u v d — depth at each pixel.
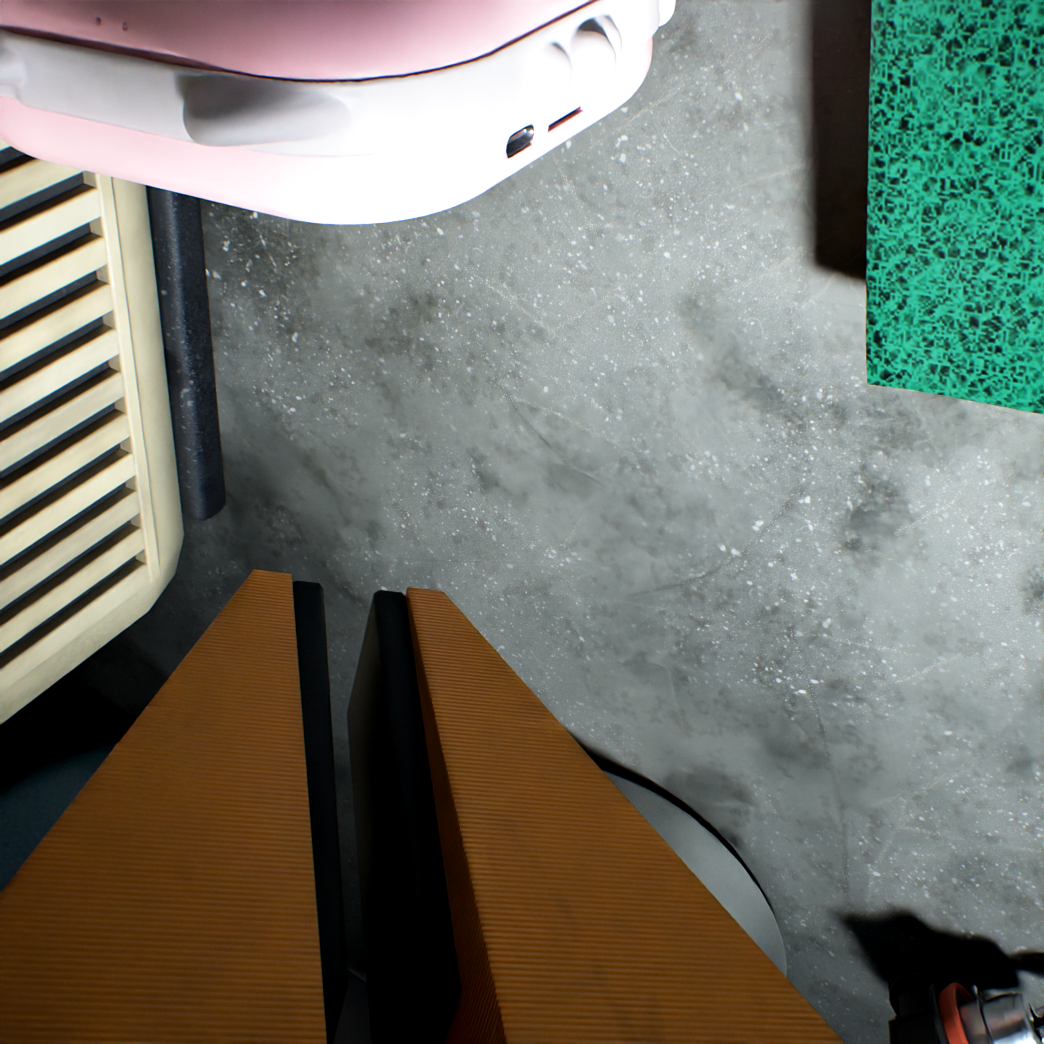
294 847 0.068
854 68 0.258
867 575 0.313
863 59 0.256
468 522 0.364
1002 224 0.225
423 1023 0.068
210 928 0.061
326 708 0.082
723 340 0.300
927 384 0.247
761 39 0.263
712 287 0.295
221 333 0.373
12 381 0.301
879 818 0.347
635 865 0.072
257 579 0.090
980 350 0.238
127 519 0.346
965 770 0.327
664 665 0.356
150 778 0.070
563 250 0.308
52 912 0.060
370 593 0.397
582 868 0.071
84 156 0.227
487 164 0.217
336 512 0.387
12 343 0.295
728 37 0.266
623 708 0.371
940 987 0.347
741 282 0.291
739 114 0.273
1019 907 0.340
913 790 0.337
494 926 0.066
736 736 0.357
